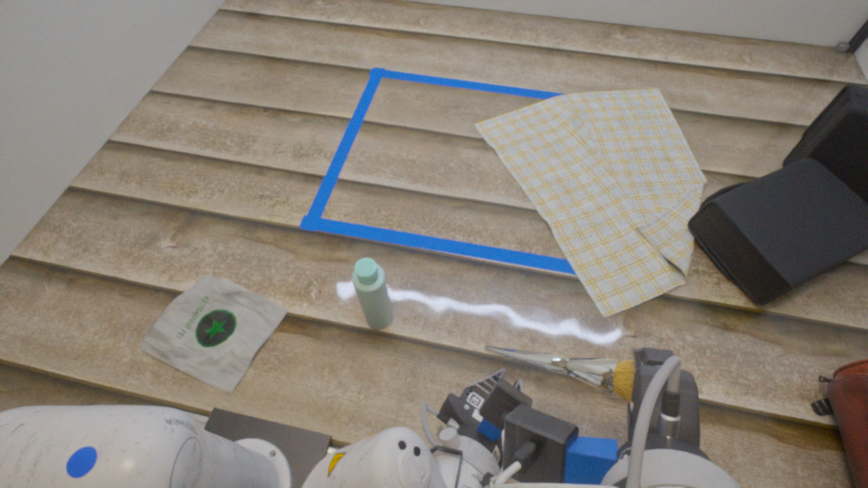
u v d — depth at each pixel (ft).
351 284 2.551
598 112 3.284
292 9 4.083
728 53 3.646
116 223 2.806
